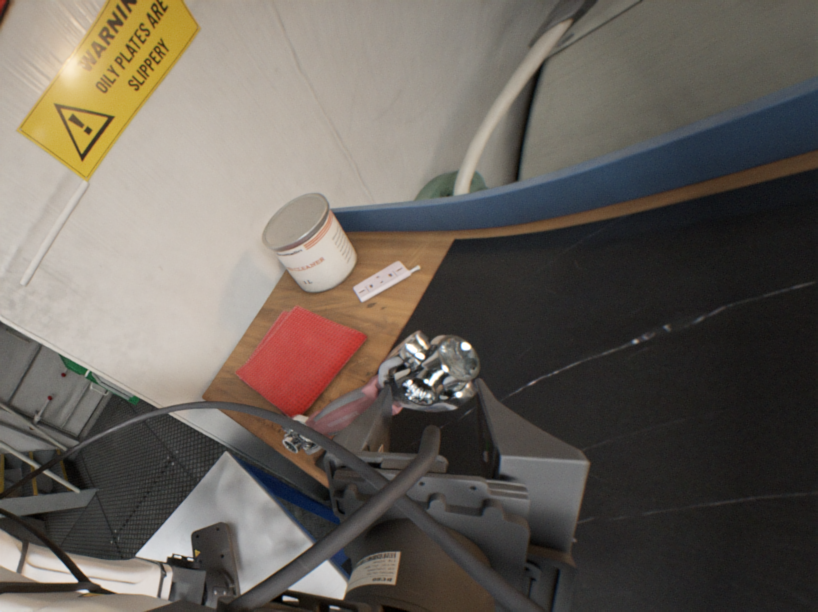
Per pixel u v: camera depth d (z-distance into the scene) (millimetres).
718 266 191
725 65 574
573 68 608
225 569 406
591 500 180
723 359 175
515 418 113
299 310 481
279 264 606
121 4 334
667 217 211
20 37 317
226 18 380
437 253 331
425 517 73
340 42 450
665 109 615
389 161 595
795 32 548
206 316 597
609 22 568
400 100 539
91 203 446
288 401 432
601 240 225
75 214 445
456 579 95
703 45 565
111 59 360
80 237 462
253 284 604
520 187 247
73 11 323
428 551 107
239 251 564
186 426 1903
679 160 207
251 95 444
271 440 444
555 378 211
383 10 454
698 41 564
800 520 151
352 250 426
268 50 418
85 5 324
